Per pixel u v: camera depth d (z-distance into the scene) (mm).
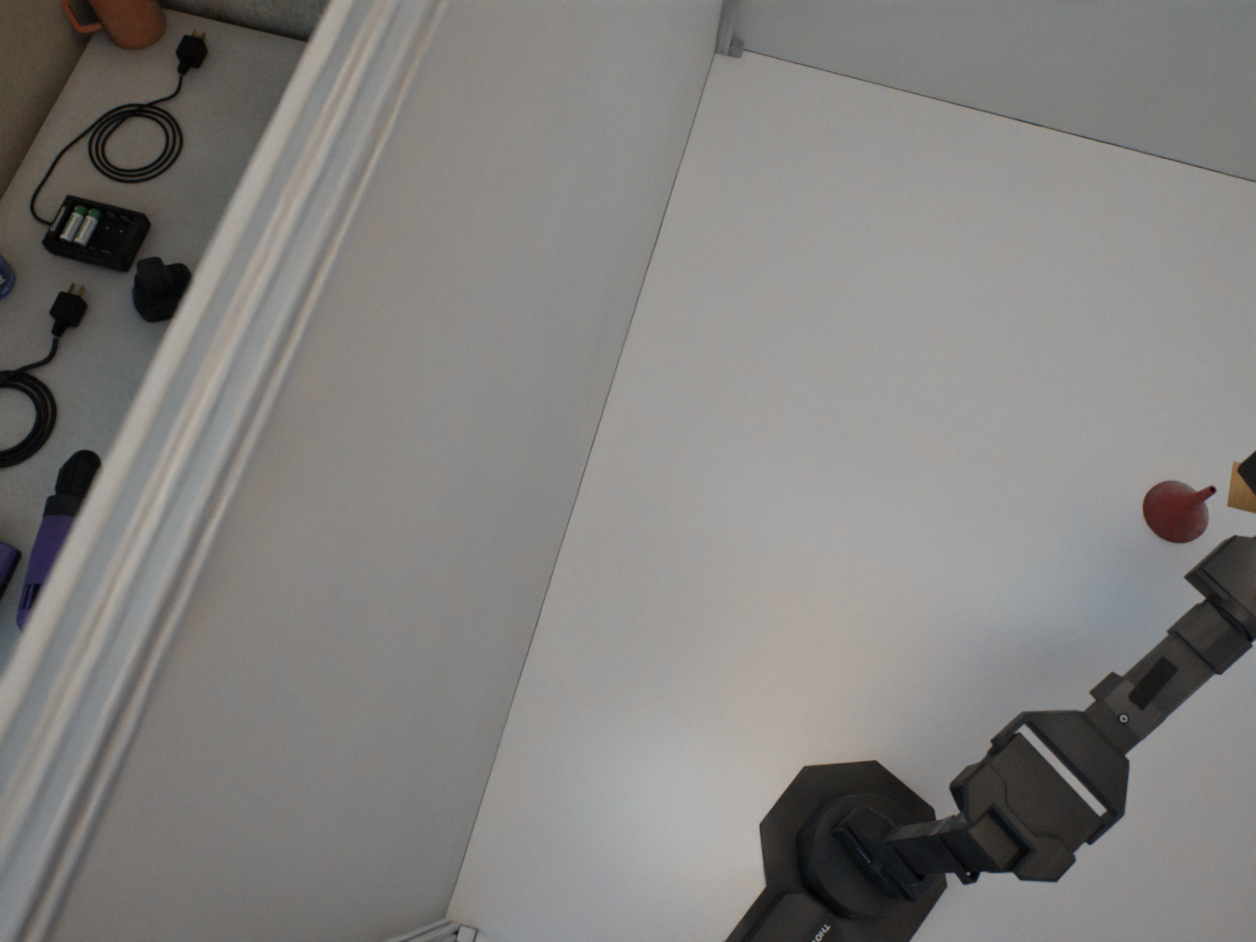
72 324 1289
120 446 250
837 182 1544
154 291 1268
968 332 1468
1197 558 1370
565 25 572
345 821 570
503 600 950
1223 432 1435
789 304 1470
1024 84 1535
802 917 1145
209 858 375
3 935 213
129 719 241
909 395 1430
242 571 334
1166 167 1584
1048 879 798
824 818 1155
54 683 230
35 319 1299
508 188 545
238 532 323
